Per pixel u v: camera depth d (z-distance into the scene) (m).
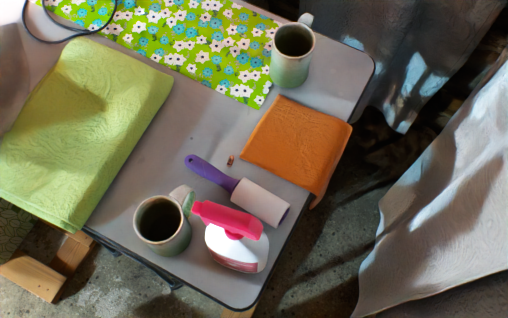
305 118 0.989
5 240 1.533
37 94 1.012
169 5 1.105
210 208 0.653
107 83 0.999
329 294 1.596
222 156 0.964
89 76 1.009
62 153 0.951
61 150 0.954
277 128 0.981
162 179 0.947
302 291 1.600
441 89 1.589
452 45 1.219
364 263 1.391
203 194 0.934
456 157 1.003
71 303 1.594
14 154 0.953
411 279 0.975
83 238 1.634
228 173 0.950
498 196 0.625
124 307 1.587
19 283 1.581
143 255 0.891
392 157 1.778
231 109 1.004
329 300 1.589
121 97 0.985
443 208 0.782
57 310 1.587
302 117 0.990
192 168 0.921
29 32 1.073
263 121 0.987
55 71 1.031
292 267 1.630
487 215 0.659
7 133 0.978
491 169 0.637
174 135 0.983
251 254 0.732
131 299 1.596
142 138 0.981
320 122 0.983
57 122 0.977
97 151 0.937
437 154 1.128
